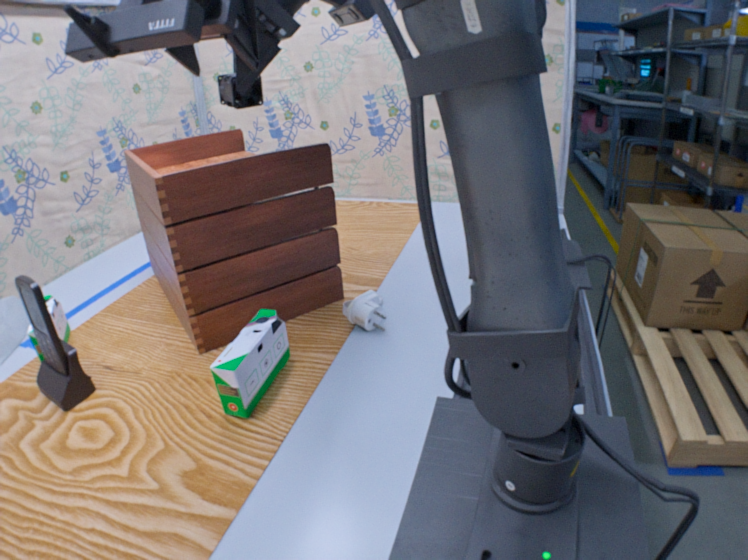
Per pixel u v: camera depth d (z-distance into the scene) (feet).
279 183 1.748
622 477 1.007
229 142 2.620
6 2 1.916
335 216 1.971
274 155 1.694
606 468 1.044
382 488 1.156
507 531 0.885
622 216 10.101
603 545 0.839
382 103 3.351
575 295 0.821
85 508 1.040
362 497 1.131
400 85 3.248
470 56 0.606
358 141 3.547
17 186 2.201
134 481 1.154
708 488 3.353
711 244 4.746
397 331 1.884
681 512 3.193
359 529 1.036
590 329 1.686
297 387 1.568
